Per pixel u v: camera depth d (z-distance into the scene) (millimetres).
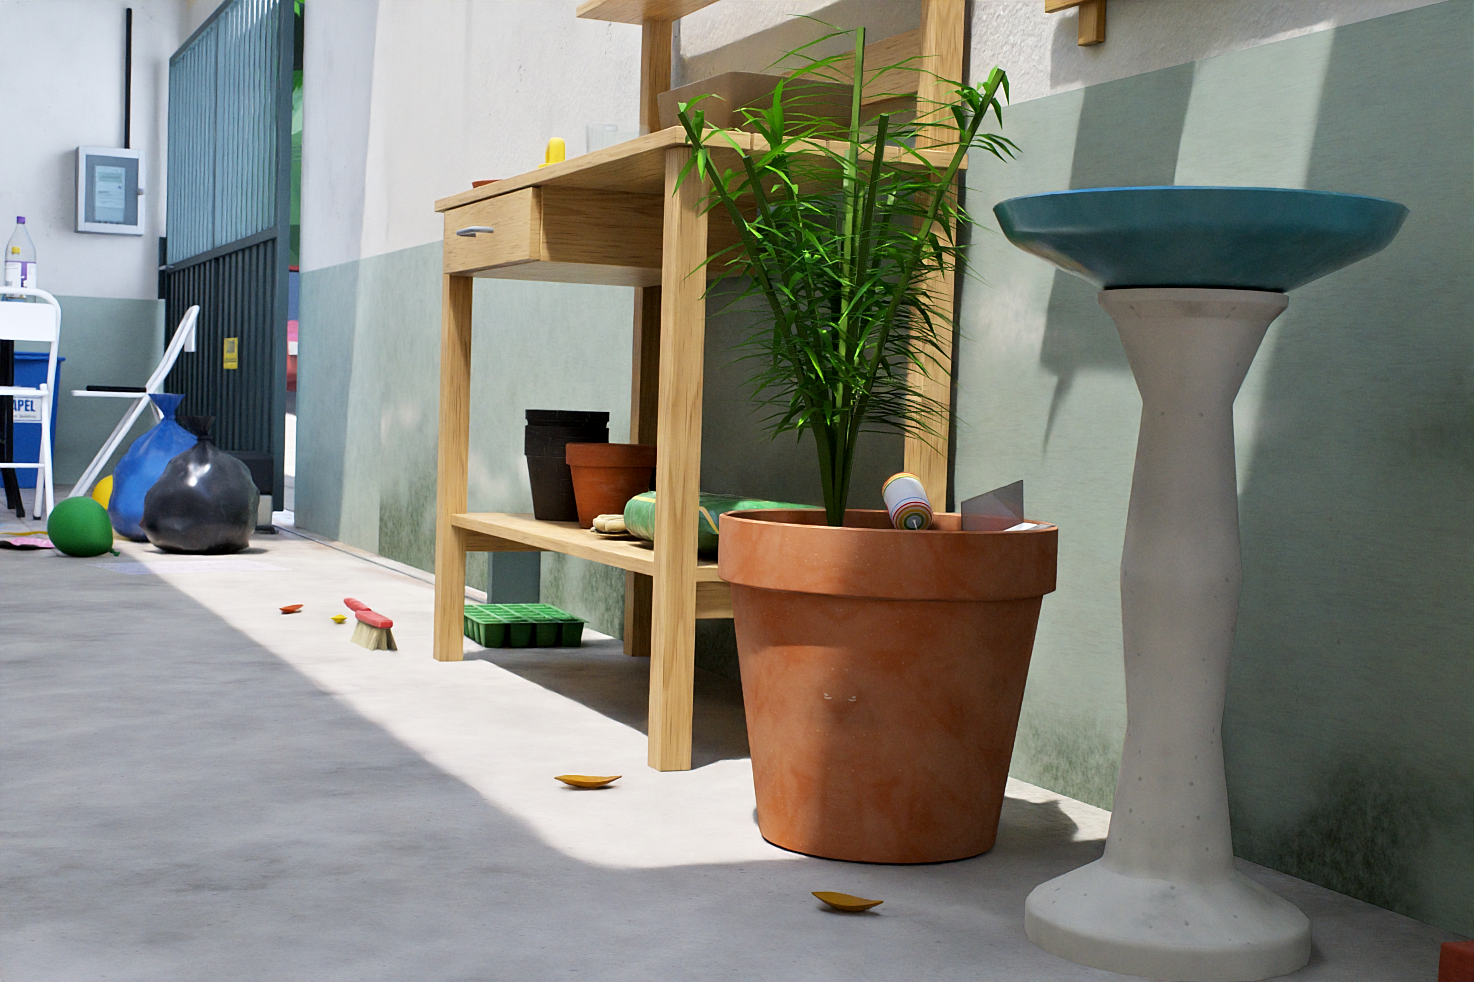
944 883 1971
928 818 2035
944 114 2637
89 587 4564
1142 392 1758
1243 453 2134
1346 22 1994
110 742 2601
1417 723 1891
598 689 3213
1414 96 1905
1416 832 1891
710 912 1829
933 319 2647
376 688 3147
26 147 9044
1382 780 1934
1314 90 2037
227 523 5524
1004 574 2003
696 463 2511
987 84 1988
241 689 3092
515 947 1692
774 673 2058
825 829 2047
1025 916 1804
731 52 3416
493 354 4696
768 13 3277
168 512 5503
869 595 1971
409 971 1613
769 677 2065
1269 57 2103
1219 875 1734
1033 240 1713
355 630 3724
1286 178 2075
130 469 5896
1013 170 2570
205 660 3407
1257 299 1685
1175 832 1727
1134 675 1756
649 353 3619
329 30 6413
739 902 1870
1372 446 1952
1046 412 2491
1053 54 2486
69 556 5360
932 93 2629
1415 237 1902
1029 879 2000
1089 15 2389
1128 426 2329
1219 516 1724
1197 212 1586
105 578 4786
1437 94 1878
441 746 2647
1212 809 1737
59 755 2499
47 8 9050
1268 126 2103
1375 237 1650
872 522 2337
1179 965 1657
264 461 6438
